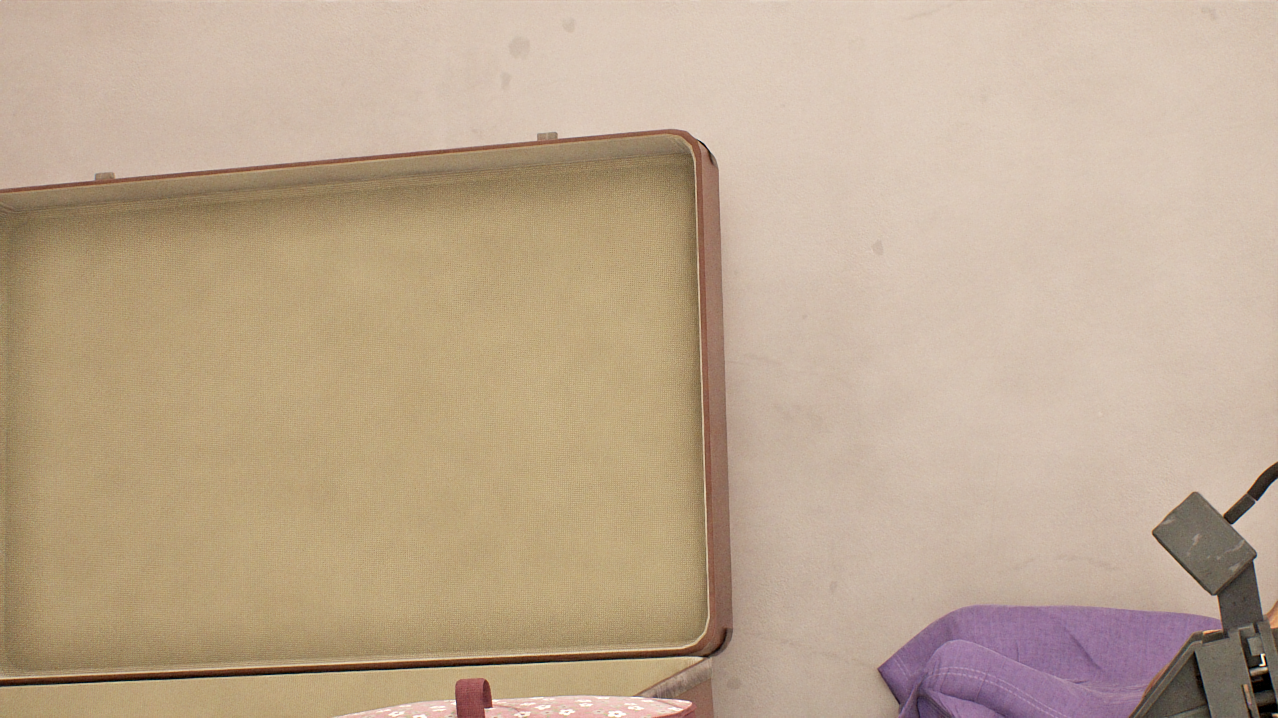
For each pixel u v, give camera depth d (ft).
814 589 8.268
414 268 7.823
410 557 7.704
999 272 8.140
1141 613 7.939
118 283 8.039
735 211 8.296
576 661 7.335
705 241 7.445
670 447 7.568
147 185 7.884
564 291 7.706
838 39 8.225
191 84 8.637
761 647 8.303
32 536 7.991
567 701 5.593
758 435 8.294
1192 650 4.937
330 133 8.548
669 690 6.785
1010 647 7.872
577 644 7.553
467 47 8.455
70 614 7.928
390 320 7.819
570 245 7.720
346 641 7.715
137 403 7.971
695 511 7.526
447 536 7.687
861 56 8.212
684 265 7.632
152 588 7.878
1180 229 8.033
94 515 7.954
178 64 8.644
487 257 7.775
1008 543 8.149
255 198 7.970
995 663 7.588
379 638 7.693
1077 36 8.083
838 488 8.248
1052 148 8.103
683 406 7.576
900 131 8.192
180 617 7.845
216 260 7.974
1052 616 7.910
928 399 8.189
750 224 8.288
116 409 7.984
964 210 8.158
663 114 8.335
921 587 8.203
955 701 7.595
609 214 7.706
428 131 8.485
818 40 8.237
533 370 7.695
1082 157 8.086
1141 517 8.070
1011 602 8.150
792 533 8.278
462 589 7.655
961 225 8.161
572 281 7.704
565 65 8.394
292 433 7.842
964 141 8.155
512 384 7.704
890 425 8.213
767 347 8.284
